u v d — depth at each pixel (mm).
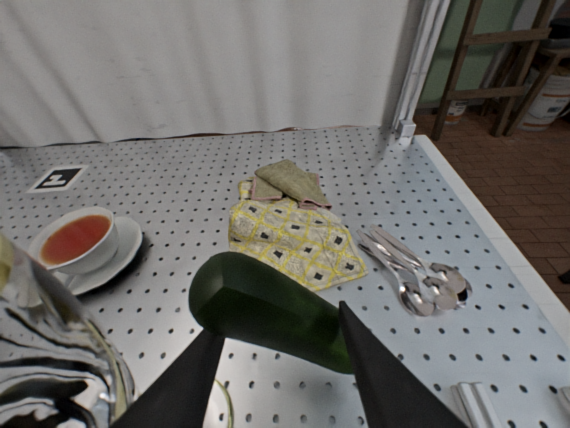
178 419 93
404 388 99
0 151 652
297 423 219
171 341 277
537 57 1755
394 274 298
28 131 622
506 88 1552
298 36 474
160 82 538
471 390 210
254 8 438
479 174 1486
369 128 579
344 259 329
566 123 1803
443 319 270
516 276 301
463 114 2023
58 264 303
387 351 117
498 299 280
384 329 268
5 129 624
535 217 1225
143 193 473
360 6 439
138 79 530
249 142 579
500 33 1400
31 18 454
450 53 1745
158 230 400
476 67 1802
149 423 91
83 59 511
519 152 1605
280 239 320
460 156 1626
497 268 312
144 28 469
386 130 567
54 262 306
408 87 494
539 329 259
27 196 497
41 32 470
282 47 491
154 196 464
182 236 387
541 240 1130
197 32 470
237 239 333
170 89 551
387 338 261
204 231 395
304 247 332
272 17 452
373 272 317
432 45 442
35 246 320
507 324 261
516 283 292
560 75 1526
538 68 1611
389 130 566
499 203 1310
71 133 629
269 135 595
